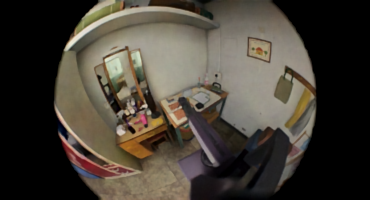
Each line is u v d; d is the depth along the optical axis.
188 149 1.204
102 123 0.525
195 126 0.426
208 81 1.609
